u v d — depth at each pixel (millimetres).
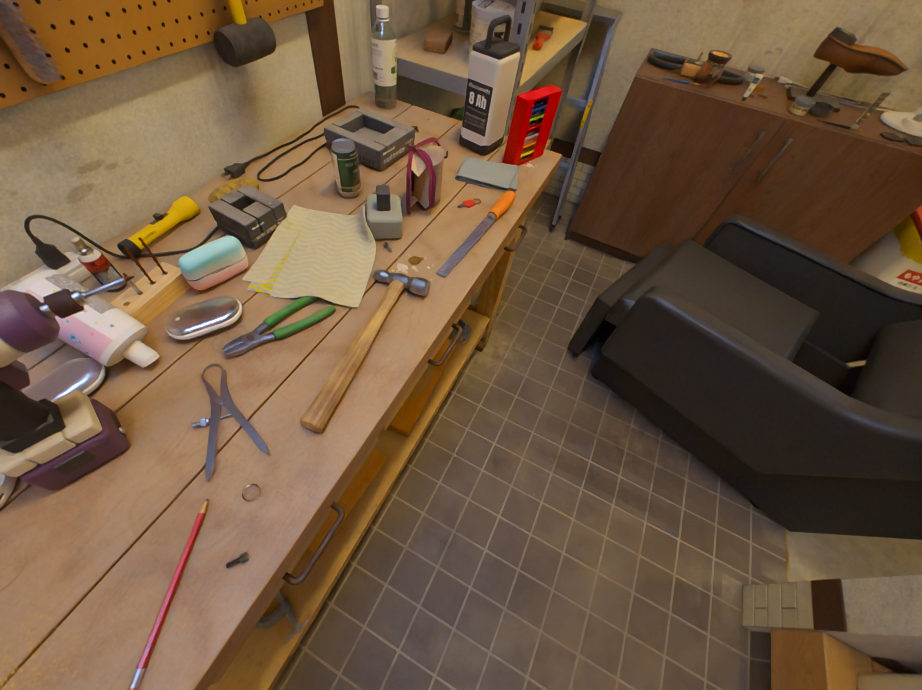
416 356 579
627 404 1557
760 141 1442
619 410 1538
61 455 407
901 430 859
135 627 367
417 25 1197
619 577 1187
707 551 1253
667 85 1454
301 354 564
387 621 1074
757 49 1559
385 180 848
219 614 378
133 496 434
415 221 771
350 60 1008
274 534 423
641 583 1183
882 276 1566
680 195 1702
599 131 2040
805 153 1407
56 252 573
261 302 615
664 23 1633
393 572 1146
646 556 1229
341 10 913
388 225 699
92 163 608
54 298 330
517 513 1273
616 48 1765
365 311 622
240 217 648
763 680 1024
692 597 1172
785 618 1018
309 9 810
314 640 1037
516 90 979
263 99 829
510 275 1949
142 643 361
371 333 571
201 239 689
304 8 799
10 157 524
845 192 1432
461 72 1022
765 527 1314
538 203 2349
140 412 492
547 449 1415
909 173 1317
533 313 1809
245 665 821
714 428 1212
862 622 849
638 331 1231
